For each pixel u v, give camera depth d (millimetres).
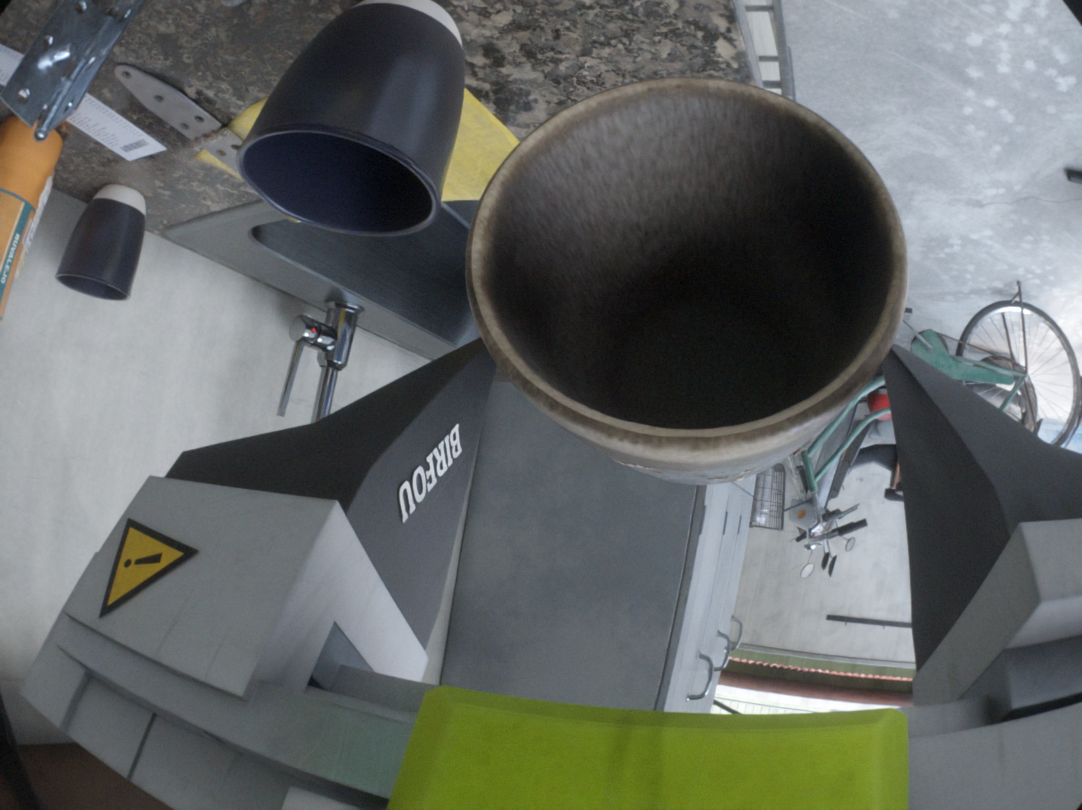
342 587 71
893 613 3623
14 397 408
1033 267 1578
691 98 119
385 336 883
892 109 1157
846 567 3855
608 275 165
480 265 114
